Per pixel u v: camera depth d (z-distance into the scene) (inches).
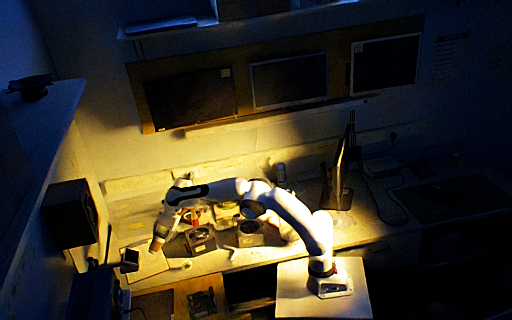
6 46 66.23
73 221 67.66
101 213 102.10
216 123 101.53
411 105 110.97
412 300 115.77
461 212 96.38
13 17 71.89
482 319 108.94
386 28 98.60
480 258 125.98
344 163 99.81
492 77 111.52
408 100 110.05
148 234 101.61
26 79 57.85
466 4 100.32
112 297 58.94
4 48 65.31
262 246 93.64
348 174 114.13
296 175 113.11
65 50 88.45
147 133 99.90
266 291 112.07
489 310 110.94
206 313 79.10
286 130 107.43
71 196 67.00
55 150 43.01
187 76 89.03
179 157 105.38
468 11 101.27
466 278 120.27
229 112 95.63
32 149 43.74
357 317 77.88
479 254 116.54
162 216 87.75
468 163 112.58
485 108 115.94
